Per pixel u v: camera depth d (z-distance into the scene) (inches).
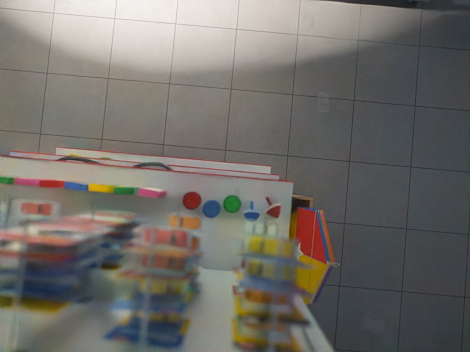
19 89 71.78
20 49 72.09
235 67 72.03
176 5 72.49
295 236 60.60
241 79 71.94
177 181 39.66
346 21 72.43
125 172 39.69
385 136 71.56
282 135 71.53
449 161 71.40
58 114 71.60
